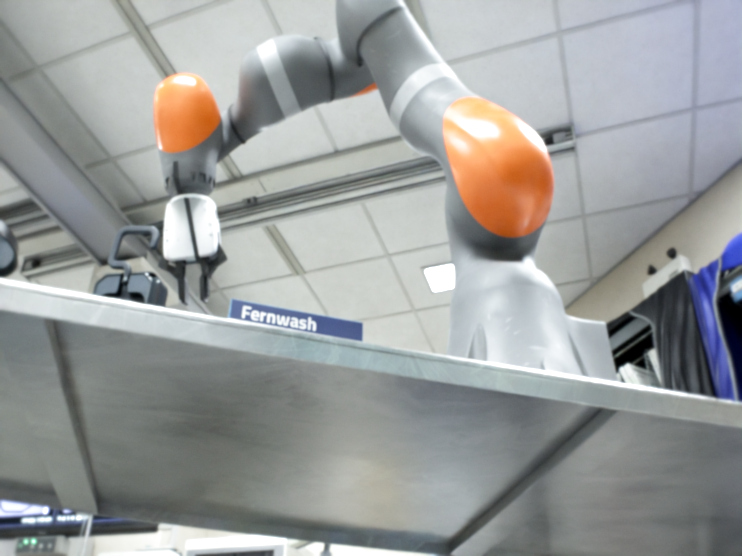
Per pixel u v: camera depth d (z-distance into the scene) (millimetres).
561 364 875
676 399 808
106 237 3722
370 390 810
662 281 3778
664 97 3253
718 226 3598
